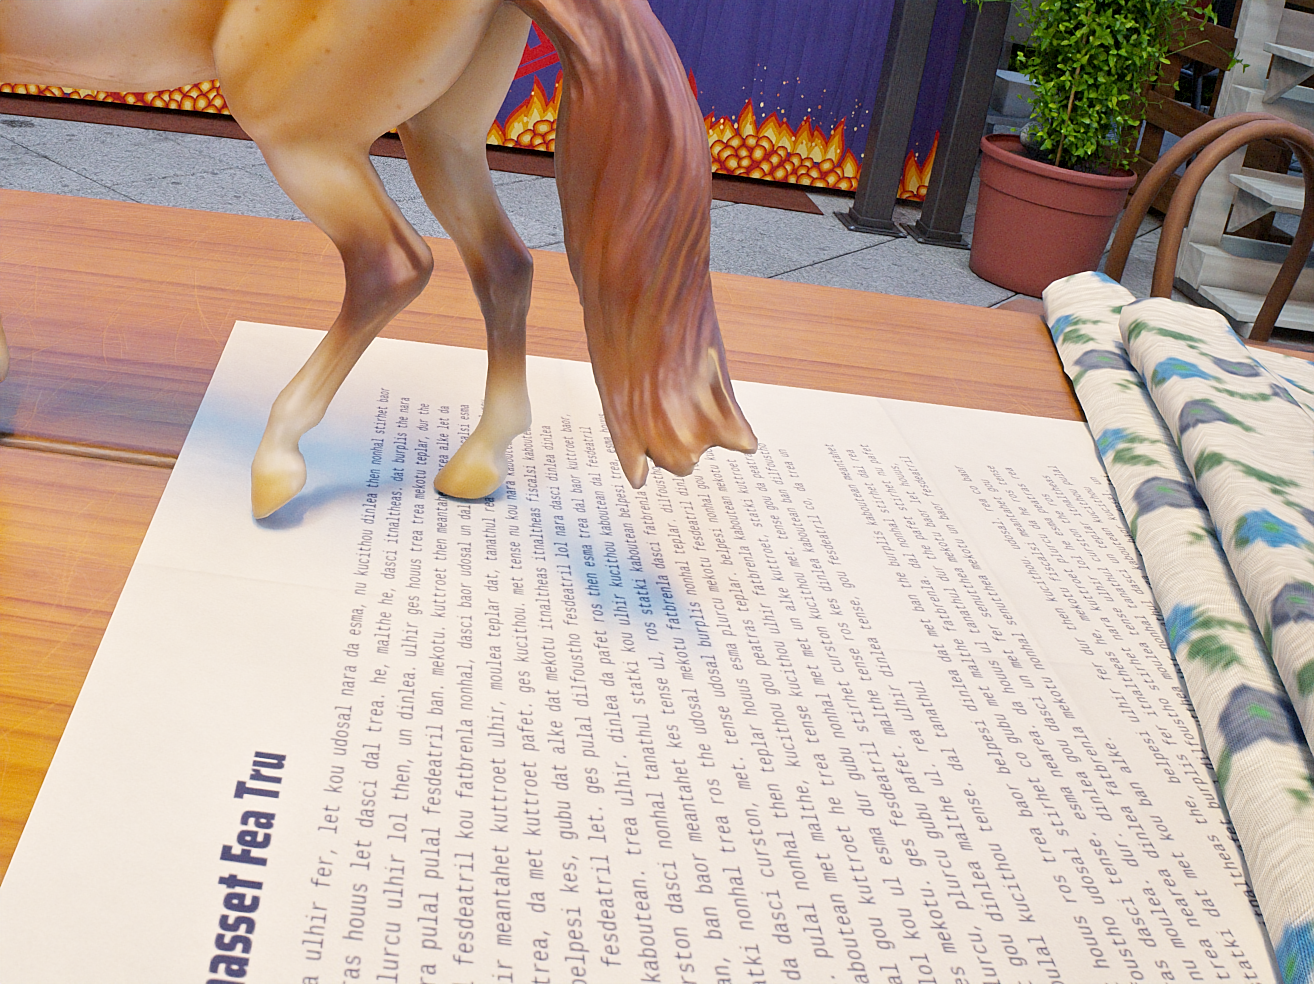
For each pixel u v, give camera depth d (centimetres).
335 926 15.9
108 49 22.1
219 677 20.5
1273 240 345.9
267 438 24.3
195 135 367.8
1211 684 20.9
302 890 16.4
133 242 39.3
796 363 35.5
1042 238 302.1
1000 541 26.8
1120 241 71.0
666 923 16.4
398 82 21.4
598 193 21.2
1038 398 34.8
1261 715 19.5
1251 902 16.9
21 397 29.0
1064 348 37.7
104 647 20.9
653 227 20.9
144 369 31.0
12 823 17.0
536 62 369.6
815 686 21.5
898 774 19.5
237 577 23.2
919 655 22.6
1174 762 20.0
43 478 25.8
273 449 24.3
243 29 21.2
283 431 24.1
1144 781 19.5
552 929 16.2
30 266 36.7
